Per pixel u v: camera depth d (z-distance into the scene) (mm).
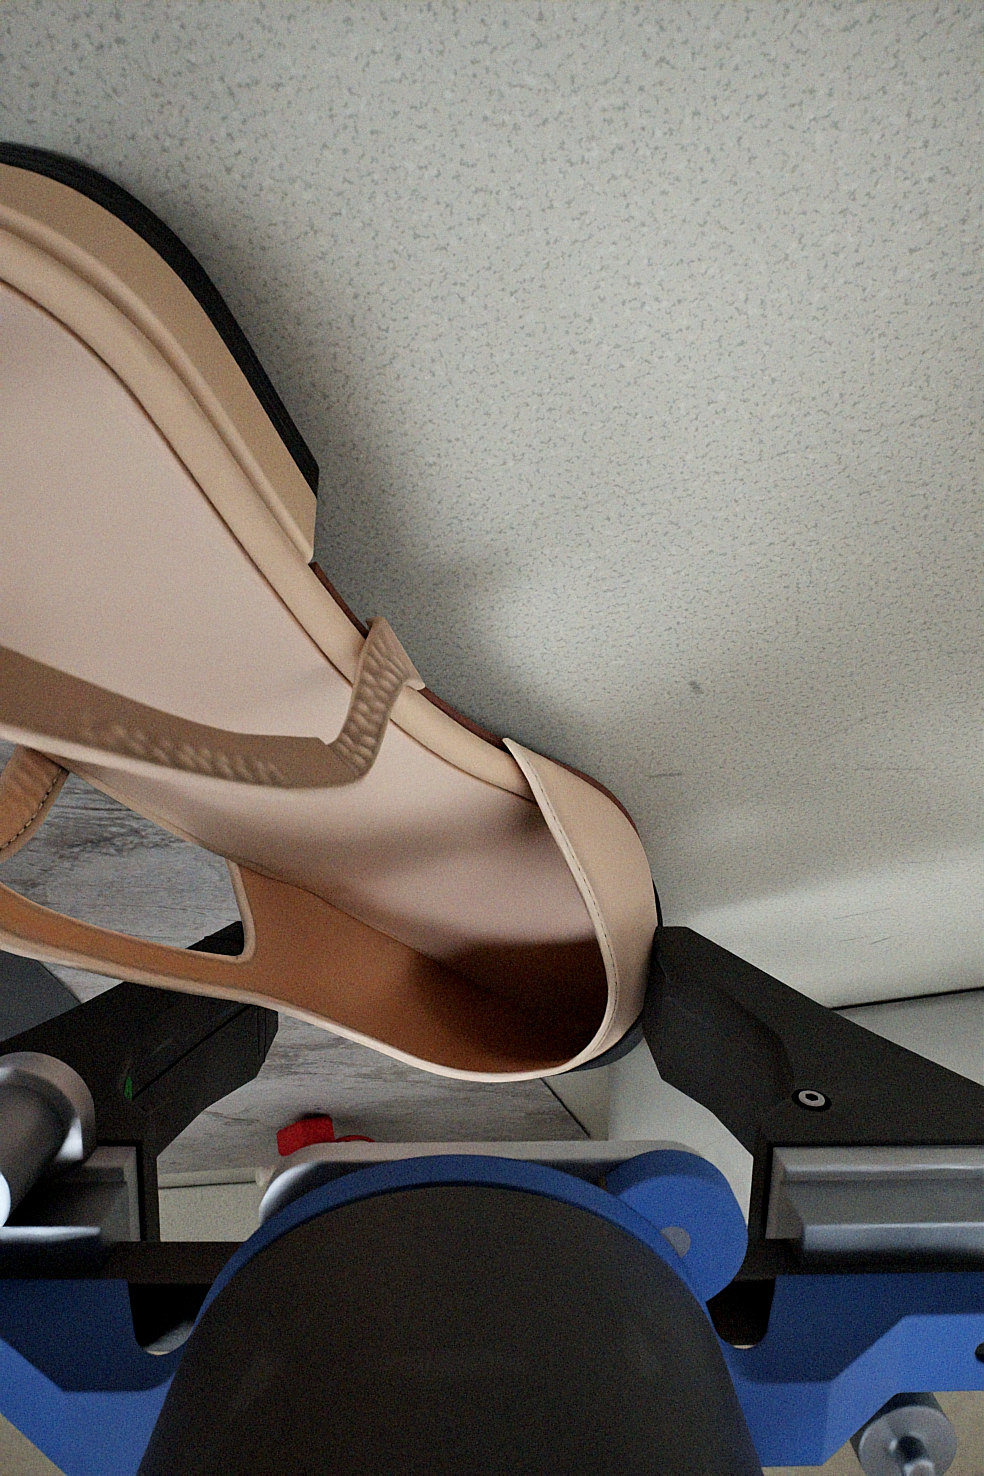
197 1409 64
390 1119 388
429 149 85
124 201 85
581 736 163
